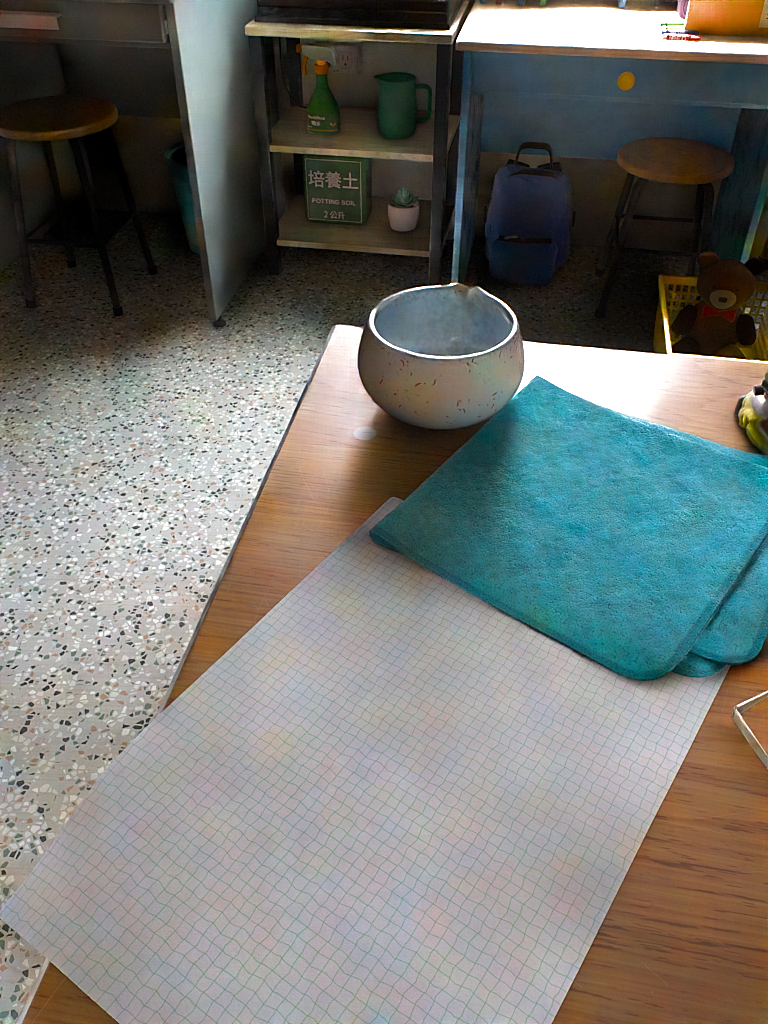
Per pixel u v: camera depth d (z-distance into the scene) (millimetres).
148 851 365
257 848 366
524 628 457
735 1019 317
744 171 2080
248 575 487
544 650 445
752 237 1983
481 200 2500
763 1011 319
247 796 384
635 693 425
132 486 1705
